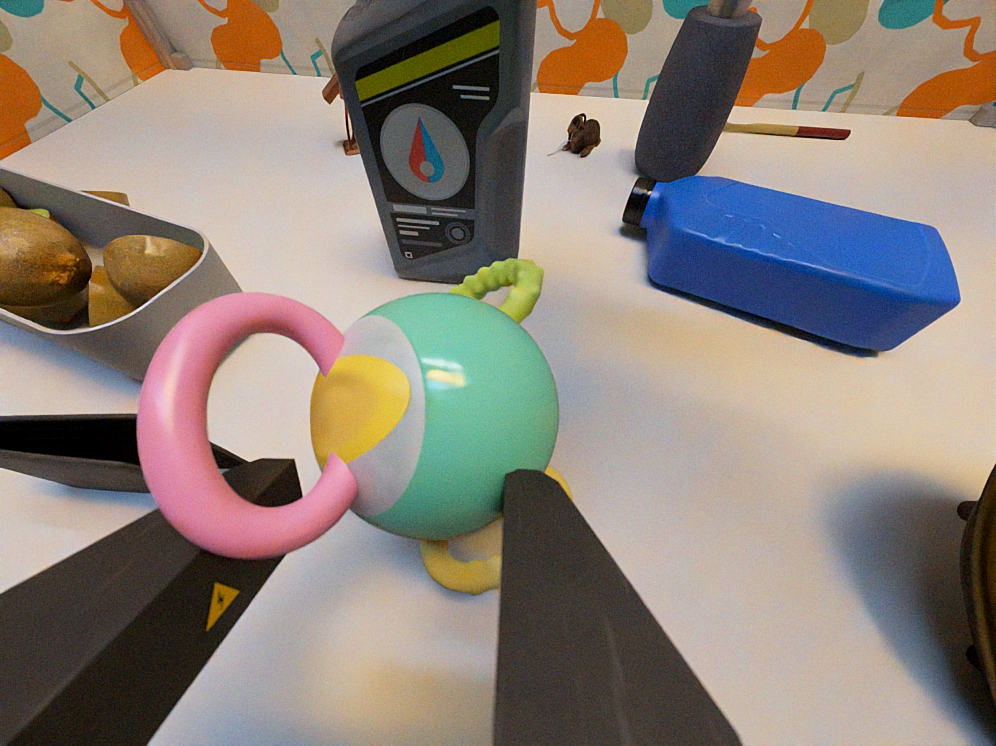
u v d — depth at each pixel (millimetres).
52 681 53
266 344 273
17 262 199
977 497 216
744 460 227
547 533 81
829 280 242
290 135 458
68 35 459
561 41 492
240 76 563
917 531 205
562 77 525
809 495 215
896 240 258
